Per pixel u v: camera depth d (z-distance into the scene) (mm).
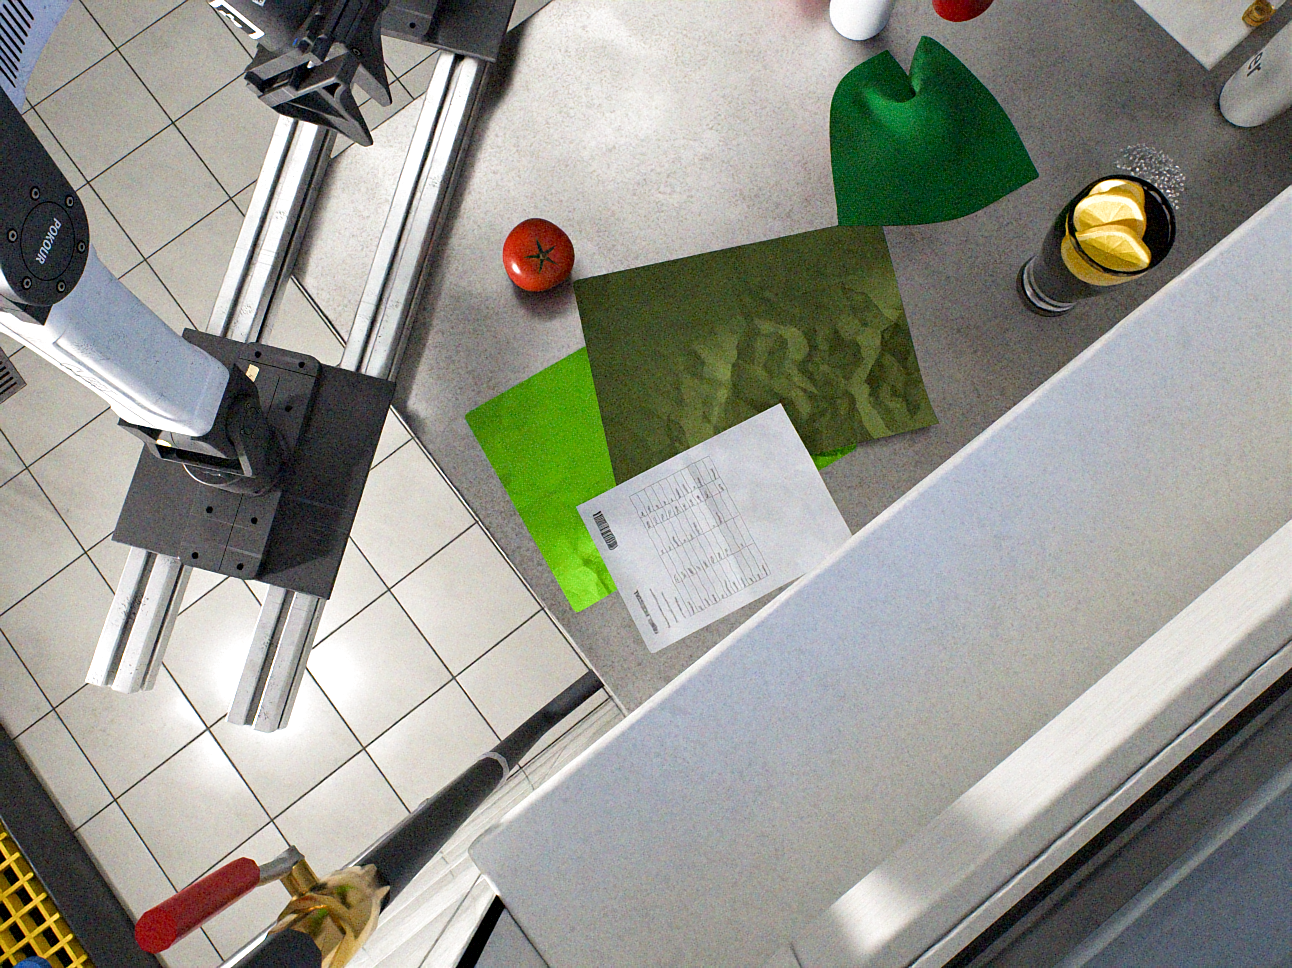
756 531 853
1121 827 431
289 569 807
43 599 1752
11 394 1804
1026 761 492
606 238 895
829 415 867
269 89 661
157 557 816
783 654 565
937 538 574
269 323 874
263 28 608
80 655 1736
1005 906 433
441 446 868
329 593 804
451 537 1760
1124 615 566
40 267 453
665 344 878
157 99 1891
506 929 528
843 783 554
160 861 1683
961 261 888
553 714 1209
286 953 360
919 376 871
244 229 857
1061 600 568
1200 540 572
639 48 922
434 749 1705
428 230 858
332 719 1715
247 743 1711
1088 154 901
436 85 875
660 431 867
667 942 543
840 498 857
